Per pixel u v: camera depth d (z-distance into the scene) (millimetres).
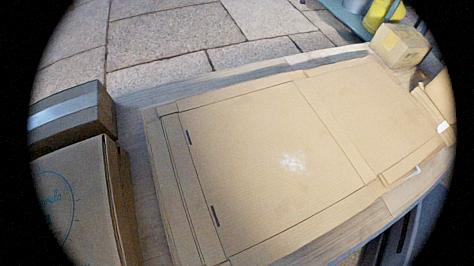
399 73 709
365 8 1224
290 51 1185
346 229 406
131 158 455
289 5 1516
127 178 409
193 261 304
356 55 736
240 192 369
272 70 646
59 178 325
